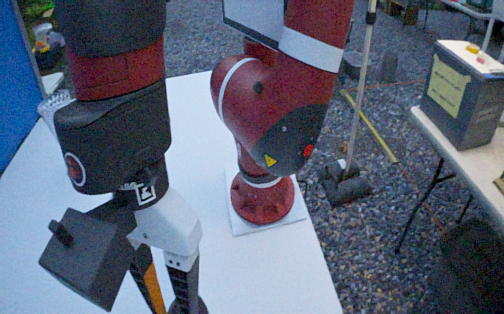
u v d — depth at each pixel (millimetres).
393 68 2928
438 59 1006
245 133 461
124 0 160
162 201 234
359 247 1535
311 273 628
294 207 766
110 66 170
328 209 1764
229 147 983
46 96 1274
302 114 394
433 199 1740
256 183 703
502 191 763
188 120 1119
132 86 183
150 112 200
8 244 672
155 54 196
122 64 174
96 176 170
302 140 411
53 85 1833
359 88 1524
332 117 2519
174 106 1206
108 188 175
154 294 302
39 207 786
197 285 284
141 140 198
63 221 184
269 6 480
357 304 1290
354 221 1678
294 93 387
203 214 772
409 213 1680
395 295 1291
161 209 229
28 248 668
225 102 498
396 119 2474
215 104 538
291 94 389
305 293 592
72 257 162
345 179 1869
